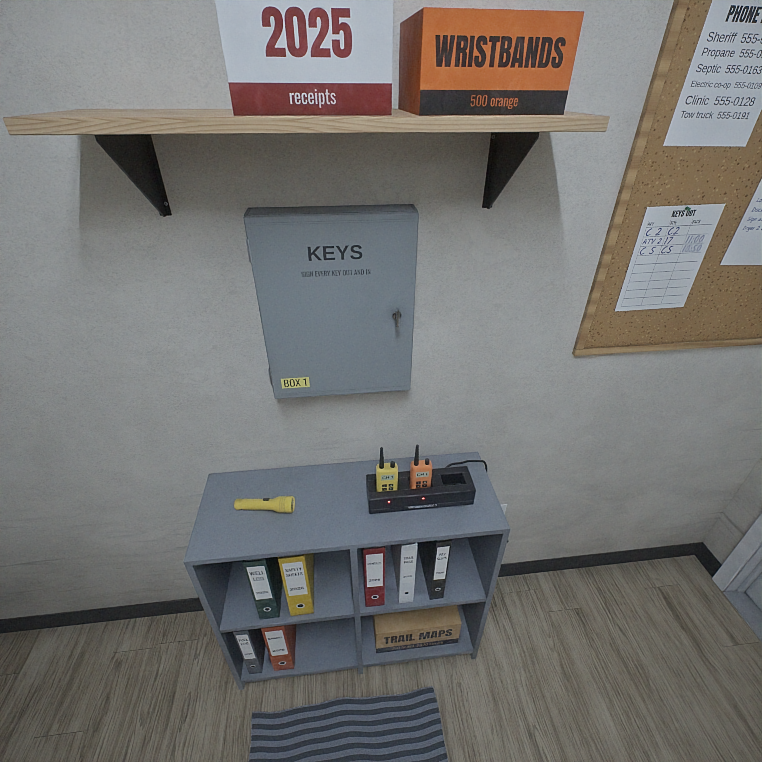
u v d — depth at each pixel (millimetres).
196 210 917
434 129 672
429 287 1079
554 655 1612
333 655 1546
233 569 1444
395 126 664
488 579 1336
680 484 1659
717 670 1574
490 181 948
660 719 1451
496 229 1017
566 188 984
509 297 1122
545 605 1767
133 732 1415
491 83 664
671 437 1502
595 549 1845
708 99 906
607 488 1619
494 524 1184
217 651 1618
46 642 1641
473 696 1503
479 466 1363
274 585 1258
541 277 1101
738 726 1437
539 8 796
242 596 1368
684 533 1858
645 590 1821
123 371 1109
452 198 966
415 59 670
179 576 1609
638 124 924
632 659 1602
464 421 1345
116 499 1354
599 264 1090
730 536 1773
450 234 1011
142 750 1377
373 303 1004
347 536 1150
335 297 985
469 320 1146
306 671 1504
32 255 929
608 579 1861
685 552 1936
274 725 1426
